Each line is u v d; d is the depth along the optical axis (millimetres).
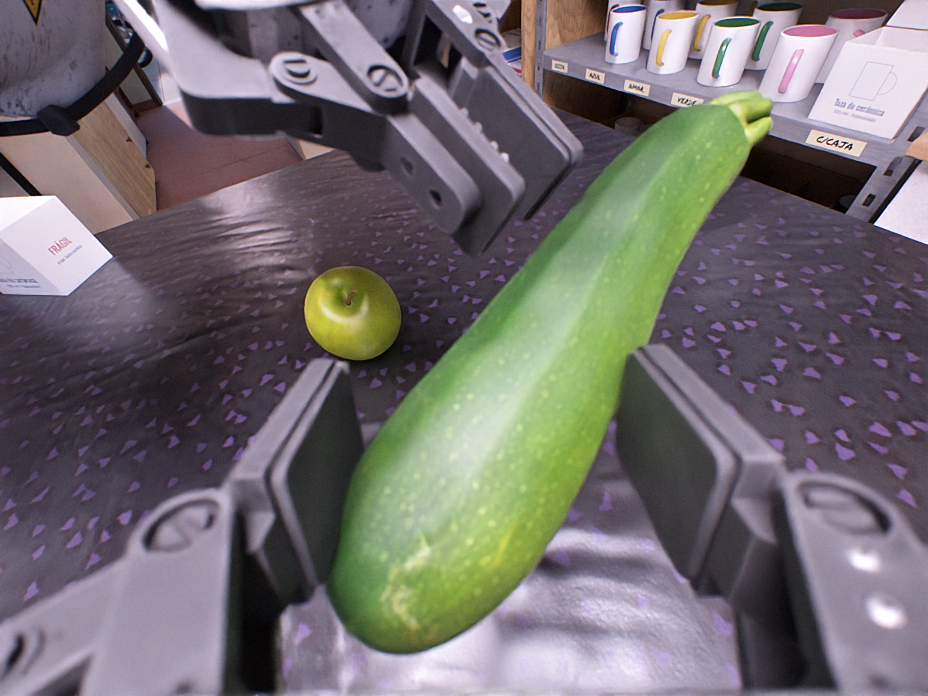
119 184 2122
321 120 112
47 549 331
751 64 830
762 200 520
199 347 470
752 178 1121
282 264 563
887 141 593
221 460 366
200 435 387
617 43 937
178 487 353
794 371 352
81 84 238
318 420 76
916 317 373
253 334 473
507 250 519
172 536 53
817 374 347
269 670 57
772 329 384
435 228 574
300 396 78
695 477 65
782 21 767
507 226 555
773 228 481
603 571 271
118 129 2618
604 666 239
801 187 1002
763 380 350
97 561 319
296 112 103
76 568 317
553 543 286
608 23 1031
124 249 649
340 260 551
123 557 318
